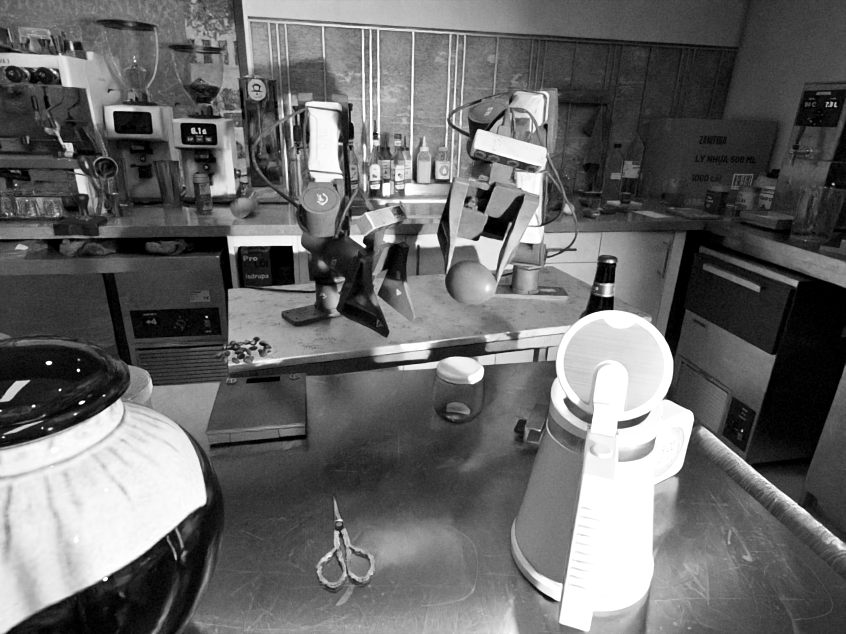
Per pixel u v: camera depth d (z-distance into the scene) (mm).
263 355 563
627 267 2280
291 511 593
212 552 380
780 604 500
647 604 495
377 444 716
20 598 286
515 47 2627
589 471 388
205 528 371
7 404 294
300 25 2410
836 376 1996
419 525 579
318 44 2452
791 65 2541
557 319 1119
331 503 607
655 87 2841
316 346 956
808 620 485
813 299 1838
